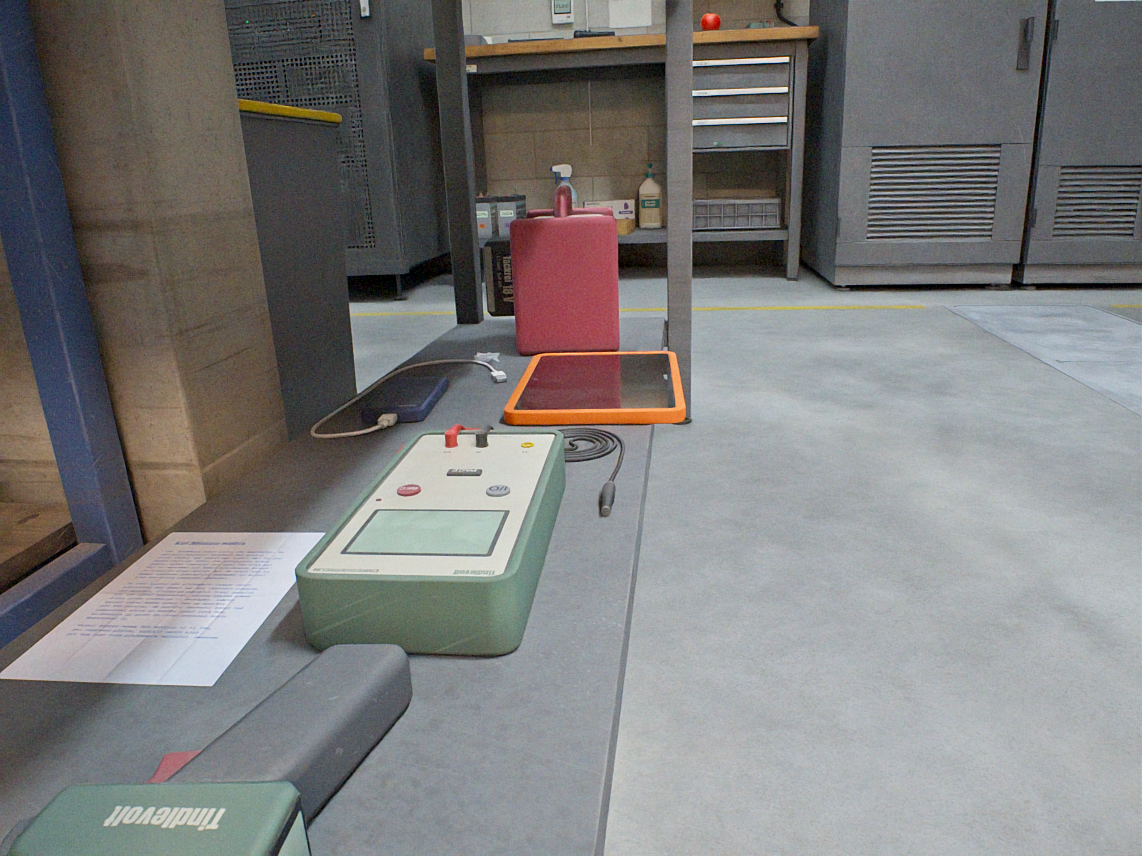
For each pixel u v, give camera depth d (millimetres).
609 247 1020
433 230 3055
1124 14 2221
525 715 363
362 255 2716
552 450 570
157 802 257
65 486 608
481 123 3336
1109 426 1241
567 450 703
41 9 537
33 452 659
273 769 281
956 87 2350
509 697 376
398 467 555
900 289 2643
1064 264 2496
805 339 1940
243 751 290
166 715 369
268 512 599
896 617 746
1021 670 657
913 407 1377
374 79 2521
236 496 632
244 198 702
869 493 1028
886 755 571
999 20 2275
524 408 790
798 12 3082
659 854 496
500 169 3437
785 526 945
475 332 1253
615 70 3194
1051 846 483
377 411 801
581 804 309
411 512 479
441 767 332
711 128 2784
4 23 505
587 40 2704
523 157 3408
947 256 2512
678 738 600
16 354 630
